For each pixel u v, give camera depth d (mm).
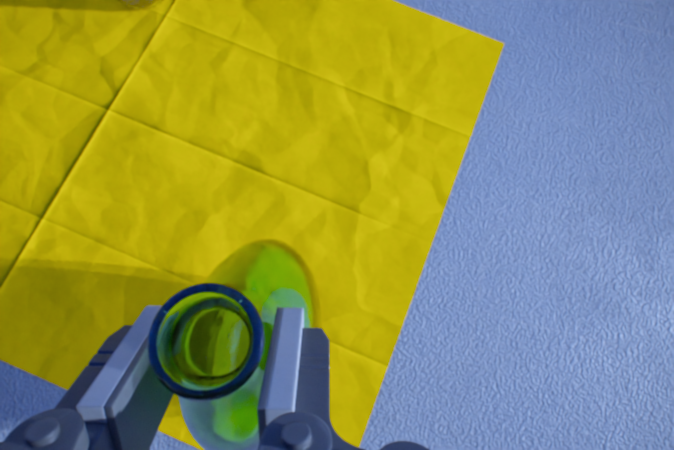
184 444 221
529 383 238
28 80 264
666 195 269
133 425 90
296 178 258
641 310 251
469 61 284
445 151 268
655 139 278
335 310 241
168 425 223
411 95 276
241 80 272
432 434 229
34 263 238
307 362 98
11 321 231
